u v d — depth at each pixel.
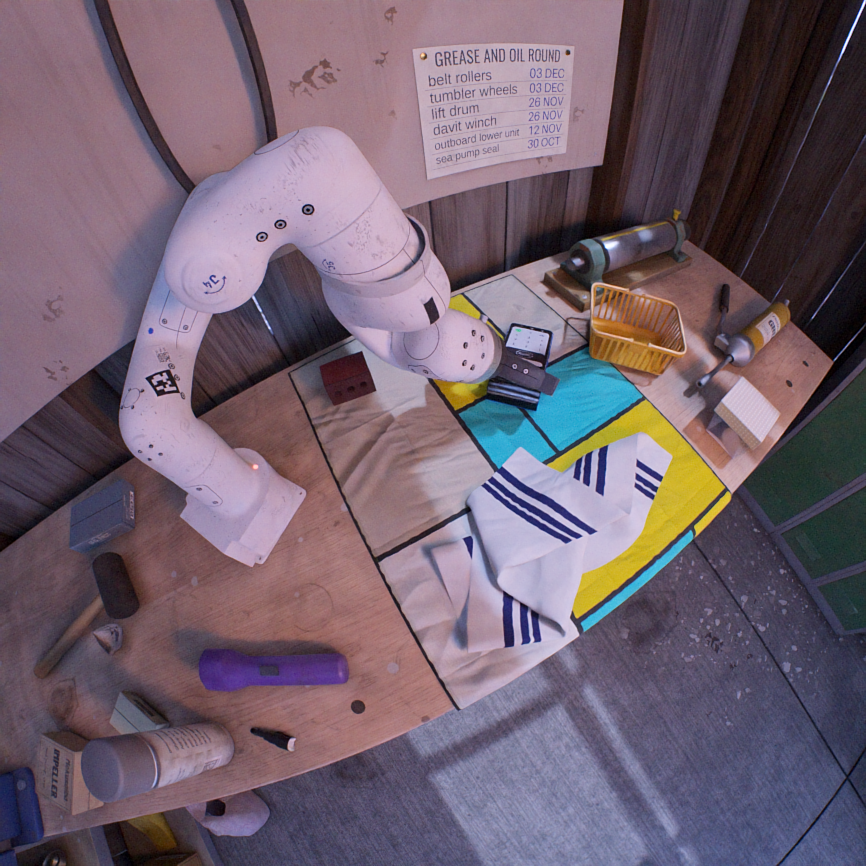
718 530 1.252
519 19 0.333
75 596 0.464
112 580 0.428
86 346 0.405
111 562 0.449
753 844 0.586
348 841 0.802
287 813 0.854
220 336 0.645
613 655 1.085
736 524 1.250
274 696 0.393
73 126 0.212
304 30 0.264
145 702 0.377
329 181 0.193
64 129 0.208
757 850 0.569
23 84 0.152
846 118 0.542
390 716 0.377
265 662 0.381
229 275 0.214
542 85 0.437
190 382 0.368
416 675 0.403
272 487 0.479
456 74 0.383
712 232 1.218
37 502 0.604
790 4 0.420
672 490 0.489
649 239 0.660
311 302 0.704
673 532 0.457
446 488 0.528
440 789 0.903
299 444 0.588
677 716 0.924
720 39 0.499
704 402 0.561
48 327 0.346
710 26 0.465
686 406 0.560
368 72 0.340
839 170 0.659
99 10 0.135
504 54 0.375
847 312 0.883
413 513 0.513
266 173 0.179
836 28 0.402
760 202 0.987
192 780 0.321
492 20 0.326
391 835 0.815
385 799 0.891
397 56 0.335
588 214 0.854
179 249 0.190
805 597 1.027
